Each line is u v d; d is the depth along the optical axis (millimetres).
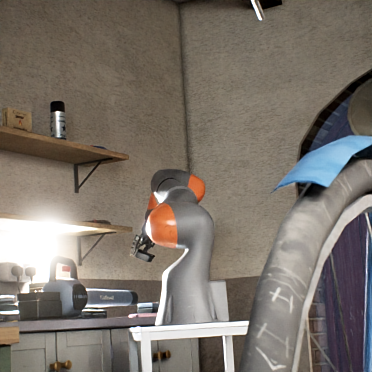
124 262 4565
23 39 4116
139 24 4973
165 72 5145
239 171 5063
